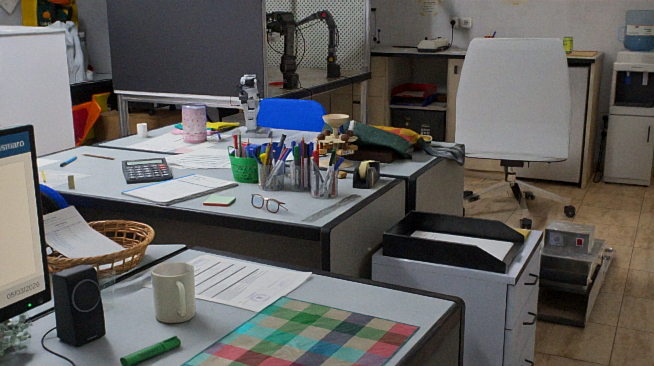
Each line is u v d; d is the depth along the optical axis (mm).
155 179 2439
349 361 1247
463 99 4250
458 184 2985
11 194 1166
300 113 3479
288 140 3106
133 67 4273
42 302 1240
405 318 1412
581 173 5239
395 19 6062
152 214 2188
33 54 3681
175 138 3161
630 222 4423
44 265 1240
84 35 5440
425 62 6014
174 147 2980
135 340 1330
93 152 2898
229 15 3931
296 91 4262
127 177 2436
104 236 1754
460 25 5849
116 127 5066
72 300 1279
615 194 5030
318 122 3428
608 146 5238
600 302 3295
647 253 3902
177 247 1813
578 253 3135
